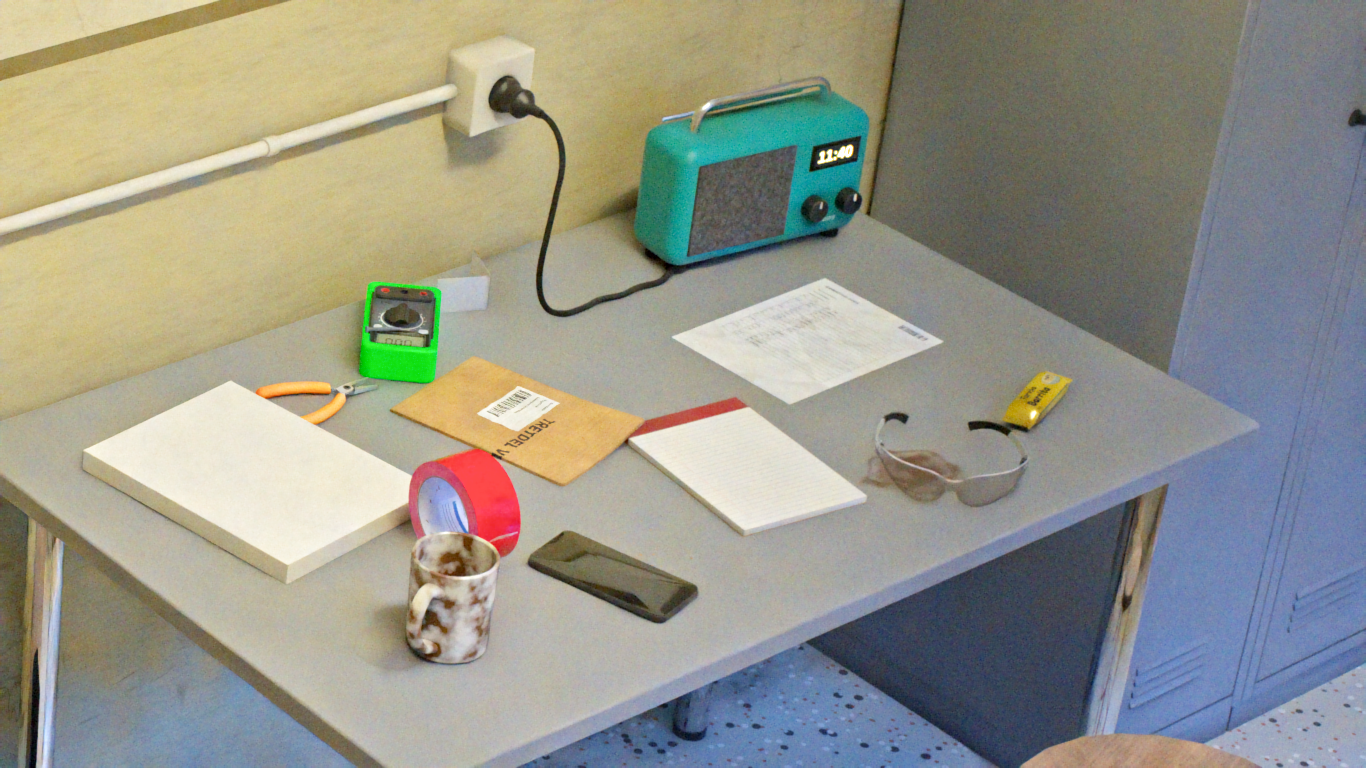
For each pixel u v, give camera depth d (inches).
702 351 152.63
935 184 170.82
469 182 157.10
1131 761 147.04
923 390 150.56
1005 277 168.83
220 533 137.85
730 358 152.21
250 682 131.85
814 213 159.15
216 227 148.94
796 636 135.35
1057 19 162.37
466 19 152.64
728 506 141.50
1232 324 164.00
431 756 127.03
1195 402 150.59
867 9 168.62
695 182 155.79
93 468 142.08
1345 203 165.45
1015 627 174.11
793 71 167.28
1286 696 182.99
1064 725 173.21
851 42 168.95
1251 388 167.38
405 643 133.02
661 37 160.67
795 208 159.37
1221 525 171.04
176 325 149.96
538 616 134.90
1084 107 162.44
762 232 158.95
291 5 146.14
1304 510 175.20
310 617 134.25
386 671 131.42
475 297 154.66
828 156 158.82
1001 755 177.16
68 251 144.49
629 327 154.22
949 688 178.74
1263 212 161.57
